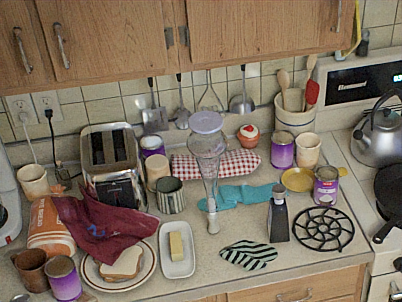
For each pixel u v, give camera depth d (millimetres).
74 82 1612
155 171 1973
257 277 1806
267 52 1681
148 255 1831
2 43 1483
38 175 1999
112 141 1901
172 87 2043
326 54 2121
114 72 1603
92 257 1824
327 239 1878
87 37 1524
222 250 1870
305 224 1946
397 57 2125
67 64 1519
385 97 2014
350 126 2288
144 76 1651
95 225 1919
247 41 1643
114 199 1858
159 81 2016
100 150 1978
